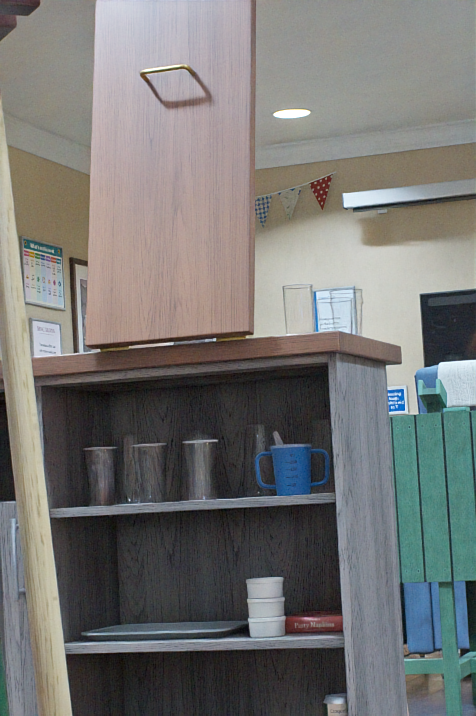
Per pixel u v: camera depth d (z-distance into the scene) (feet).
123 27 11.683
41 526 4.120
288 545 11.953
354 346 11.027
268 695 11.937
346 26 22.707
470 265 28.943
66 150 28.991
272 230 30.203
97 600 12.023
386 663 11.272
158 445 12.335
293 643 10.799
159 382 12.105
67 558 11.640
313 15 22.108
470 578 15.639
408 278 29.301
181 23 11.529
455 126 28.979
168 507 11.146
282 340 10.862
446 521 15.697
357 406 11.122
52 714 4.086
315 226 29.933
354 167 29.753
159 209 11.259
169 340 11.056
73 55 23.410
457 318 28.544
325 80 25.569
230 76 11.303
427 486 15.776
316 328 29.786
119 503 12.413
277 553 11.977
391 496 11.708
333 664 11.789
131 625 12.099
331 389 10.773
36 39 22.524
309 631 11.250
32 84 24.863
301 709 11.849
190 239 11.127
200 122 11.302
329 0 21.482
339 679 11.768
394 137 29.406
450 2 21.858
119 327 11.160
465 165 29.077
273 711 11.917
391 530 11.640
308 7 21.738
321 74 25.195
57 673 4.098
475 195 28.282
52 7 21.142
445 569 15.674
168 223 11.211
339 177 29.836
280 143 29.884
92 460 12.129
